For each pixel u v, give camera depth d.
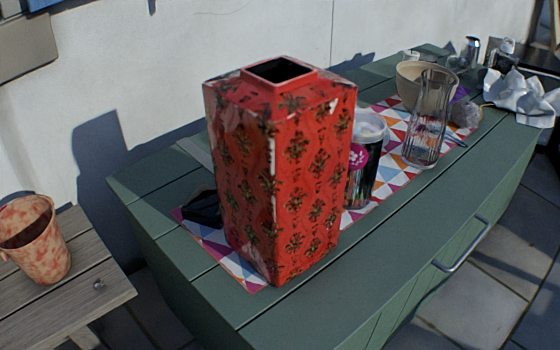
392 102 1.001
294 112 0.390
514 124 0.945
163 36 0.910
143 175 0.776
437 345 1.064
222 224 0.663
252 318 0.538
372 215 0.692
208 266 0.607
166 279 0.855
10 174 0.791
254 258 0.572
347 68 1.493
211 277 0.591
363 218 0.687
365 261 0.615
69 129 0.861
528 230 1.409
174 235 0.655
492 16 2.264
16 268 0.733
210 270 0.602
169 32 0.915
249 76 0.424
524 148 0.859
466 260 1.317
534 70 1.551
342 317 0.537
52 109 0.800
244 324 0.531
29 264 0.638
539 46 3.305
